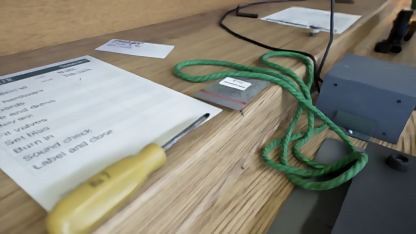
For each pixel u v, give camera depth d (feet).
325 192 1.212
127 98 1.235
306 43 2.118
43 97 1.200
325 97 1.670
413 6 3.382
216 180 1.156
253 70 1.541
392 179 1.092
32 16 1.619
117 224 0.720
